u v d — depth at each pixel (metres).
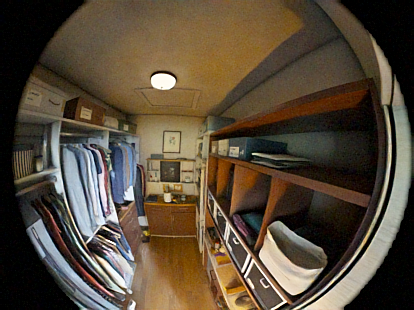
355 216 0.170
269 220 0.362
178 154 2.333
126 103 1.379
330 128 0.316
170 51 0.539
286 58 0.486
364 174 0.170
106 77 0.618
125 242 1.063
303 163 0.363
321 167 0.400
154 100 1.412
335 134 0.326
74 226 0.333
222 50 0.548
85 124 0.579
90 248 0.464
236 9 0.216
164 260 1.379
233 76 0.862
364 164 0.174
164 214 1.937
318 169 0.336
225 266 0.775
